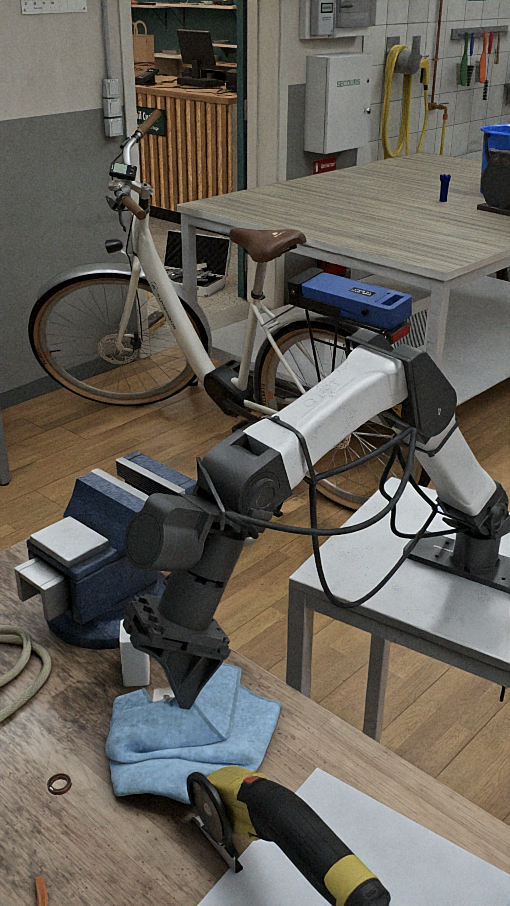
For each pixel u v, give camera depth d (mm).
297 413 909
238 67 4474
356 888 682
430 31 5091
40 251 3657
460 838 877
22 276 3633
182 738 944
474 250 3062
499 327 4017
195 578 883
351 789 928
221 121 5847
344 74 4452
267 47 4304
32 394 3855
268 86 4384
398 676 2364
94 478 1152
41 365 3625
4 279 3575
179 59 8597
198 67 6255
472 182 4047
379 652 1651
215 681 1051
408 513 1409
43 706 1031
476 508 1160
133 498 1109
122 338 3481
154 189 6556
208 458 891
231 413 3237
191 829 884
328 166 4829
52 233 3671
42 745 979
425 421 987
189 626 891
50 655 1107
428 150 5475
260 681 1070
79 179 3680
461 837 878
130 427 3633
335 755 969
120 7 3536
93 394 3764
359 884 684
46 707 1029
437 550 1302
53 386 3926
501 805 1998
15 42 3272
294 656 1319
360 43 4691
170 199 6475
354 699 2289
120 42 3600
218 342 3832
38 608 1189
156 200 6557
